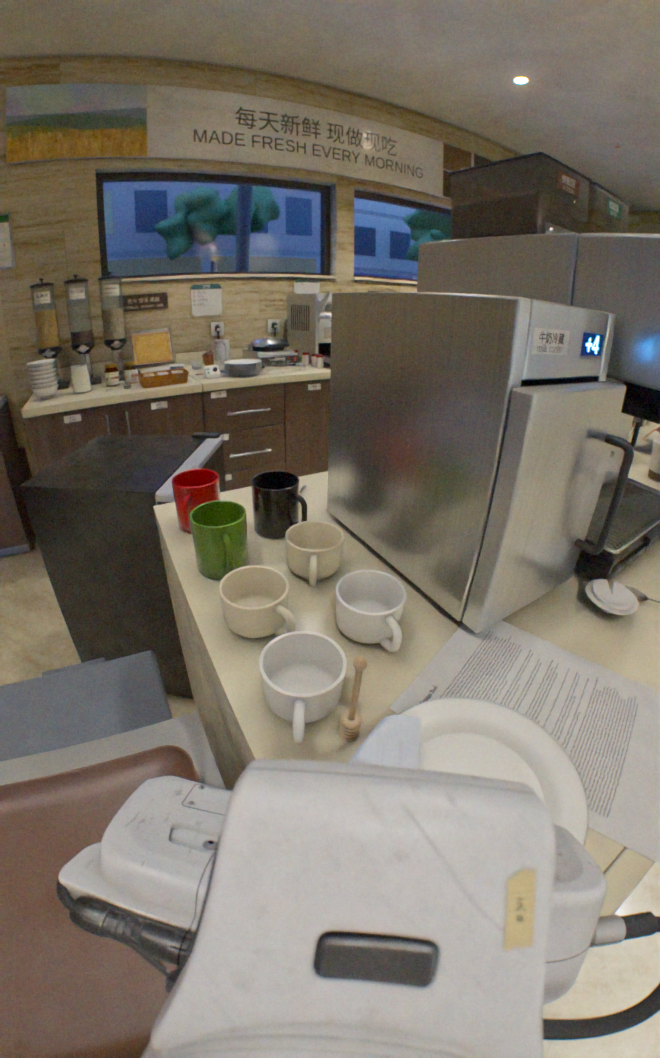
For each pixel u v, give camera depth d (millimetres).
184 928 93
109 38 1483
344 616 460
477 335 384
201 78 1907
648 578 545
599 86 1636
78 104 1692
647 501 657
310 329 2432
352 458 649
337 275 2804
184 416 2027
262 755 346
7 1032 135
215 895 56
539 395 343
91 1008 170
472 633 481
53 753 417
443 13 1328
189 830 136
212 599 556
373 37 1611
